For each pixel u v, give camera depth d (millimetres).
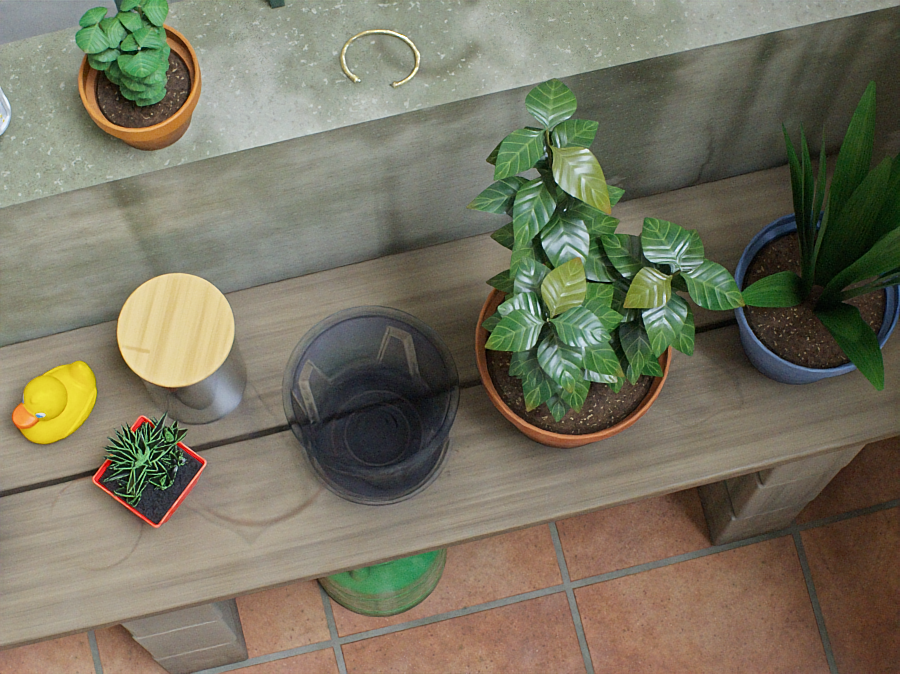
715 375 2064
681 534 2628
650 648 2590
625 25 1785
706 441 2046
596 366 1637
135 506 1960
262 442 2045
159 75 1613
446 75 1772
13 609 1999
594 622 2598
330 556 2015
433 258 2095
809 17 1788
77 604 2001
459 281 2089
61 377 2019
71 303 2029
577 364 1573
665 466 2039
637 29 1784
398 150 1847
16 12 2935
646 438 2047
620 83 1819
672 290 1746
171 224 1885
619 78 1807
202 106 1764
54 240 1848
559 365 1573
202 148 1754
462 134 1847
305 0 1791
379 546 2018
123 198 1792
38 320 2053
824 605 2604
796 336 1951
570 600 2608
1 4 2939
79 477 2054
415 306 2082
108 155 1752
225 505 2028
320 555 2015
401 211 2009
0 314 2006
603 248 1721
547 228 1674
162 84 1664
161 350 1885
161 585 2006
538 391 1754
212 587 2006
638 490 2033
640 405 1909
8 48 1779
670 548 2624
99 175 1747
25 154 1753
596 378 1711
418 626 2597
